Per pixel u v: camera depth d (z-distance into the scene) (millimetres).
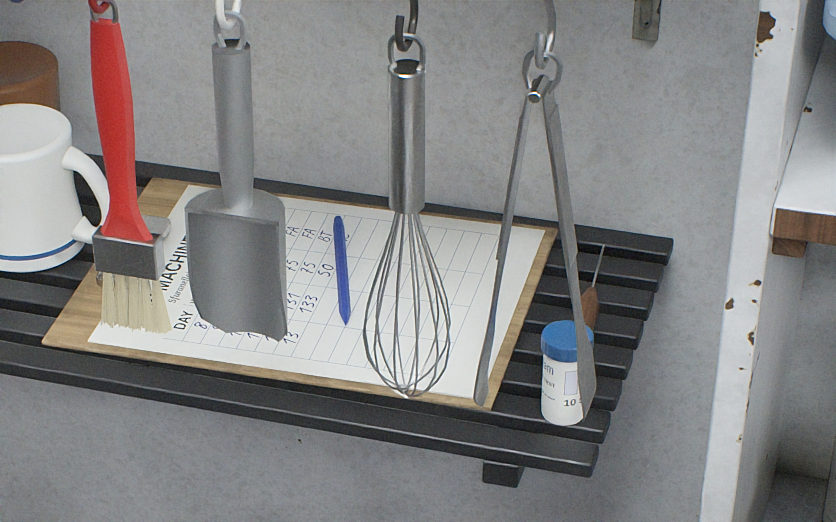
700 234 1542
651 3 1428
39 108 1518
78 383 1427
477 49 1505
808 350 1575
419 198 1178
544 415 1365
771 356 1334
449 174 1579
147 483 1888
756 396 1264
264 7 1540
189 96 1610
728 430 1215
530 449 1343
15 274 1532
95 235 1269
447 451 1359
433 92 1539
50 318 1476
